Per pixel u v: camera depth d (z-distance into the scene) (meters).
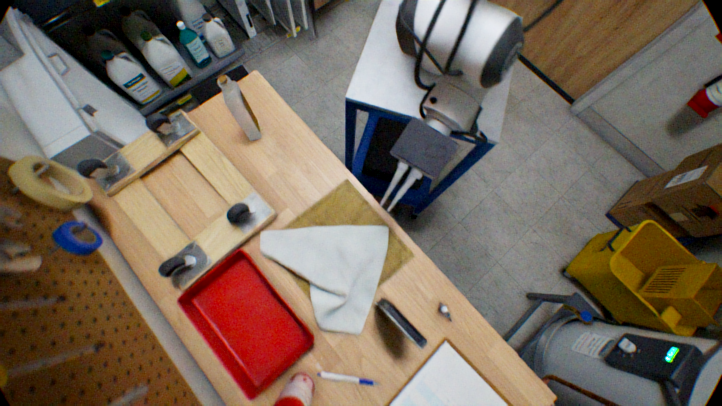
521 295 1.498
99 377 0.374
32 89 0.711
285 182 0.700
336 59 1.833
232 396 0.575
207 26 1.437
